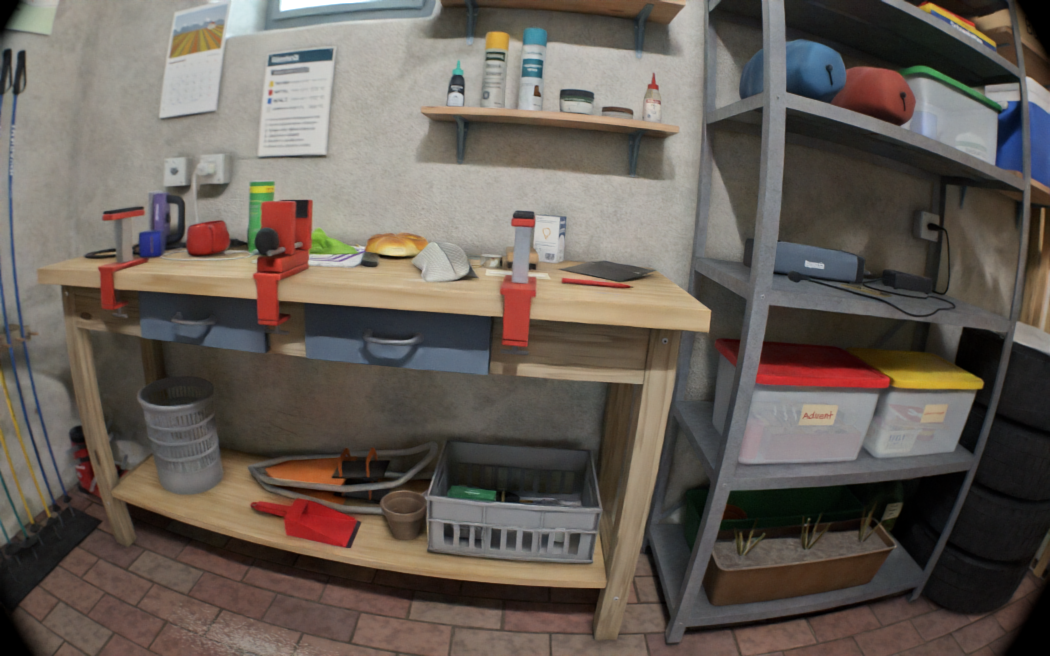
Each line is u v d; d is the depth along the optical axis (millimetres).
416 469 1348
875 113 923
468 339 1002
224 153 1363
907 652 955
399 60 1298
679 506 1564
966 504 1071
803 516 1210
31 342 1229
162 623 983
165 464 1232
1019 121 951
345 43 1284
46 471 1264
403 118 1337
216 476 1350
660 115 1214
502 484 1574
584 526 1189
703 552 1092
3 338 1000
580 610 1316
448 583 1397
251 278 927
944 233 1334
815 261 1174
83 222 1416
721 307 1423
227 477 1402
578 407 1504
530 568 1194
